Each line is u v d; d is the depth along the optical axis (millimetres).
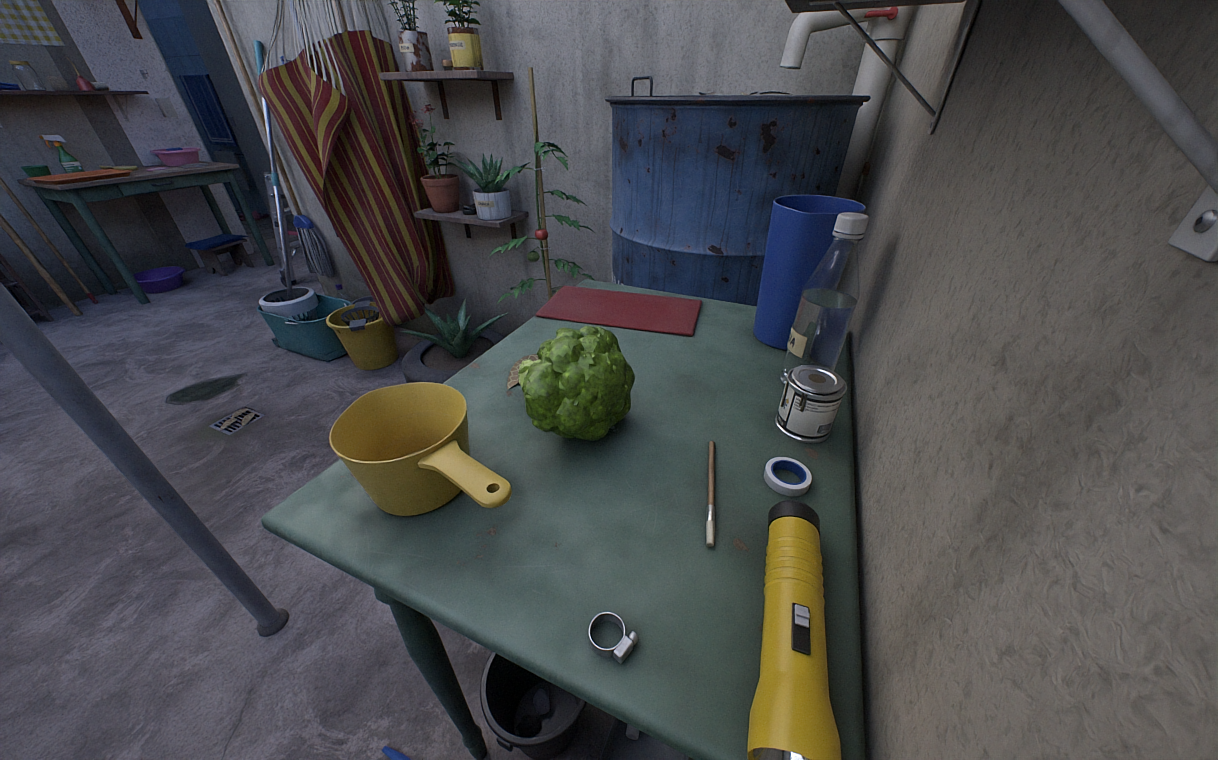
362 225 1817
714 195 892
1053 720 155
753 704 273
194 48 4176
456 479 359
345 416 428
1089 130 220
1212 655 111
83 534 1374
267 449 1701
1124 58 126
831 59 1183
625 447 515
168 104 3091
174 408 1925
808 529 367
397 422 481
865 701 324
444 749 920
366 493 456
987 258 301
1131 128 189
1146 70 125
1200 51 162
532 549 400
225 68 3899
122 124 2939
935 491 293
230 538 1360
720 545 403
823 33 1163
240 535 1369
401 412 479
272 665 1057
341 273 2548
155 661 1065
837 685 307
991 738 183
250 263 3479
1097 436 166
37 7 2296
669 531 416
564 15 1390
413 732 945
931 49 698
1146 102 129
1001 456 226
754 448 512
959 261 352
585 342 478
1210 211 135
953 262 365
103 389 2052
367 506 442
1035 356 218
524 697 996
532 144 1657
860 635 339
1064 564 167
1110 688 136
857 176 1181
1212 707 109
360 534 414
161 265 3280
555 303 850
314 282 3211
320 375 2148
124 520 1419
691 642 332
